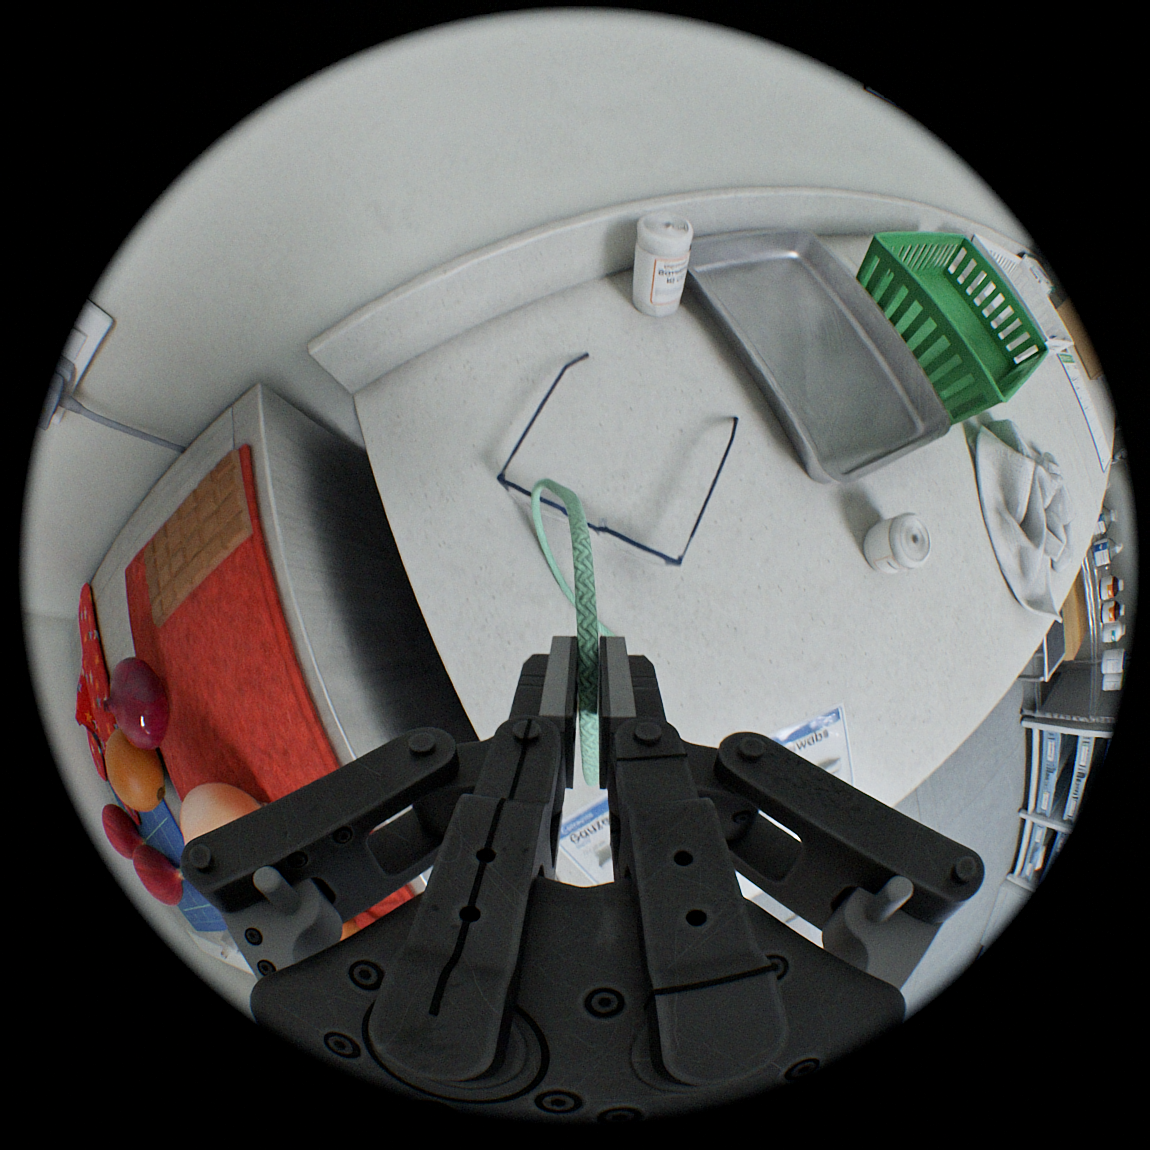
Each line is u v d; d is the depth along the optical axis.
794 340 0.332
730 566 0.311
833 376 0.325
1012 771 0.989
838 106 0.136
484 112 0.148
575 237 0.286
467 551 0.324
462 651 0.315
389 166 0.164
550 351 0.343
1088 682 0.667
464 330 0.348
